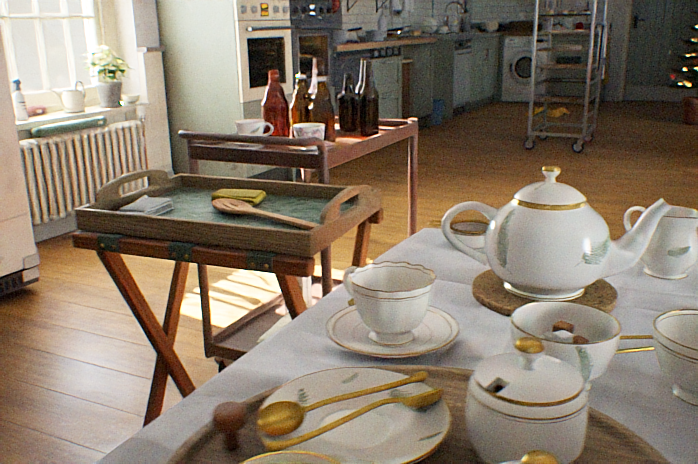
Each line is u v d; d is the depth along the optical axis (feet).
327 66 16.858
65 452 6.065
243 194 4.801
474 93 27.851
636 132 22.168
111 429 6.398
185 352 7.871
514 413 1.426
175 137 14.832
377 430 1.633
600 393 2.067
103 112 12.923
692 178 15.799
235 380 2.169
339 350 2.358
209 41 13.813
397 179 16.227
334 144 6.356
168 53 14.332
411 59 21.655
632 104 29.186
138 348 7.989
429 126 23.806
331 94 17.127
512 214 2.637
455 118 26.012
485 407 1.469
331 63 16.950
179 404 2.050
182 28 14.016
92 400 6.899
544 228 2.532
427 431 1.581
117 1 13.725
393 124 7.774
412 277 2.460
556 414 1.418
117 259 4.475
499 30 31.147
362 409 1.588
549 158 18.327
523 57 31.055
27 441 6.236
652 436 1.851
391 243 11.583
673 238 2.866
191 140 6.413
